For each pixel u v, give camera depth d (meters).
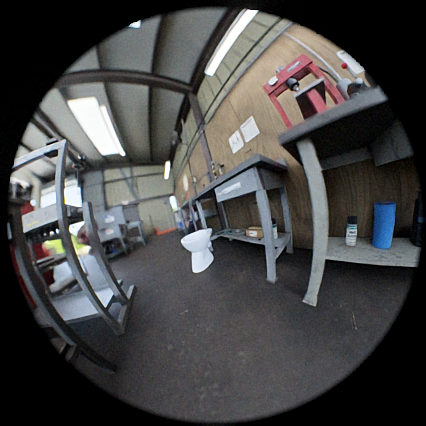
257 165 0.498
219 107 1.121
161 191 5.581
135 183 4.694
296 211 0.790
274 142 0.760
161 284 0.812
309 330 0.184
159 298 0.617
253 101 0.710
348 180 0.360
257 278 0.667
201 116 1.757
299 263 0.633
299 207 0.757
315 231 0.290
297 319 0.261
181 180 3.778
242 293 0.566
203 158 1.955
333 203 0.494
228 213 1.738
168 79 1.207
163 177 5.661
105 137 2.183
